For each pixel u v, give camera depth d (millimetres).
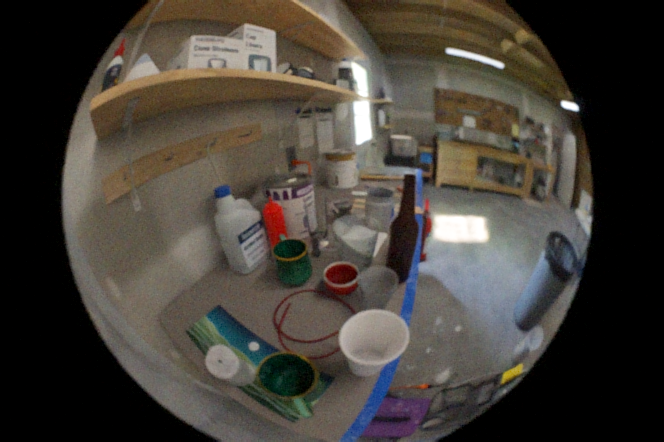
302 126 973
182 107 368
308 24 562
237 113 589
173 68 242
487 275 1281
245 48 354
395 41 2327
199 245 509
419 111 3546
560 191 1864
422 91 3331
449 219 2310
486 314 910
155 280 342
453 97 3049
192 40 198
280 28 568
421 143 3651
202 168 502
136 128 266
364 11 1409
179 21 217
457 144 2851
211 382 406
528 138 2246
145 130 296
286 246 507
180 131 406
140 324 231
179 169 427
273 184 641
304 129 994
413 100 3503
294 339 316
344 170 1025
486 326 807
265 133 740
